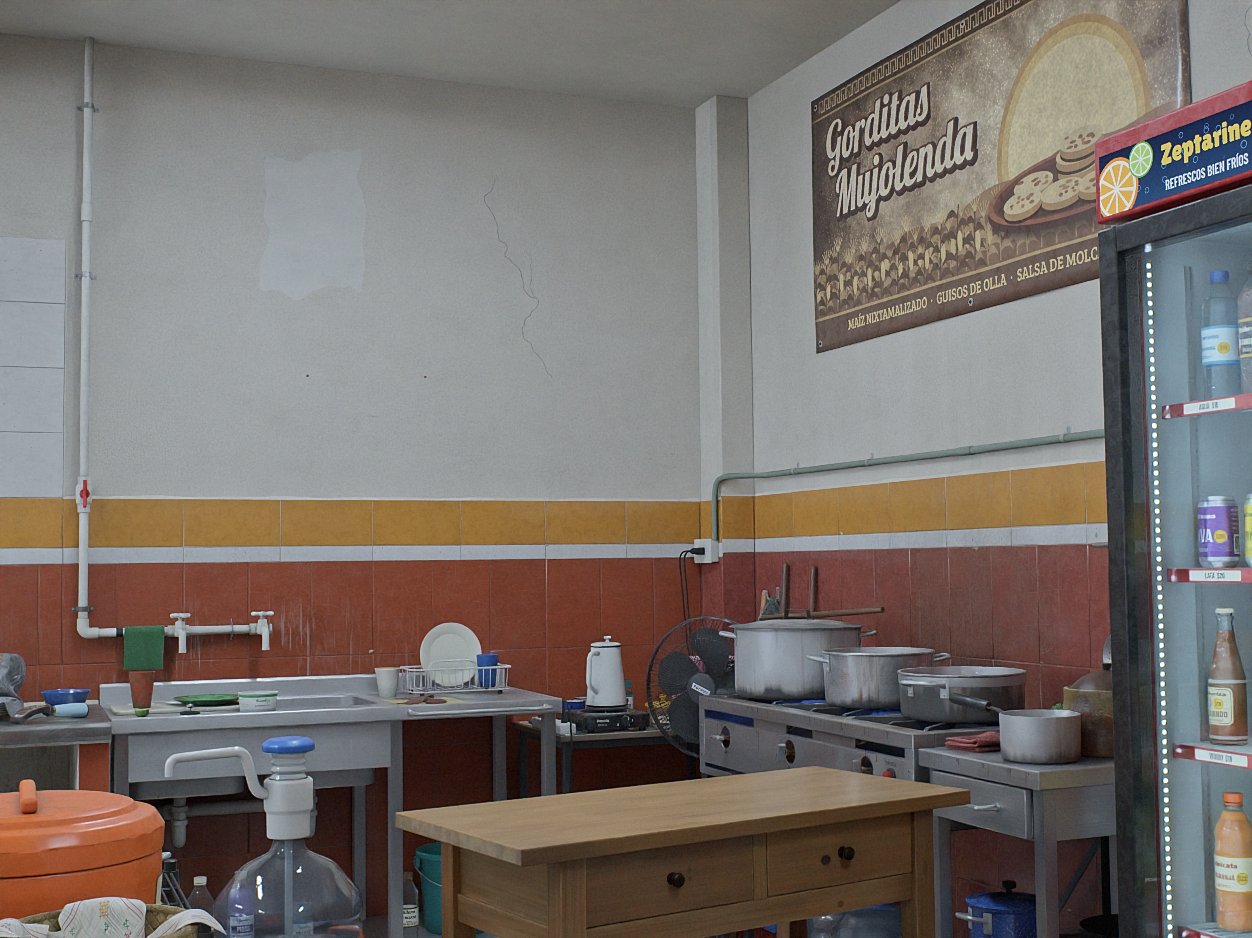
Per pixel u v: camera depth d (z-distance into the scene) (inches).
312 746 109.96
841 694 156.27
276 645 195.88
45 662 185.28
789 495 205.44
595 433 214.63
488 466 208.41
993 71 163.96
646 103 220.78
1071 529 150.84
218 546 193.98
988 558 163.55
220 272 196.40
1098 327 147.87
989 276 164.29
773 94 211.74
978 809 121.84
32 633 184.93
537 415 211.54
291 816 108.65
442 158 208.63
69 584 186.88
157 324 193.04
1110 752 124.37
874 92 186.21
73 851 71.62
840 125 194.11
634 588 215.07
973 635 165.91
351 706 179.69
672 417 219.26
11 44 188.43
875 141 185.82
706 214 219.53
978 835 164.55
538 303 212.61
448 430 206.59
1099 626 146.74
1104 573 146.18
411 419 204.75
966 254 168.15
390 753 177.90
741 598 213.43
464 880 111.07
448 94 209.52
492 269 210.37
